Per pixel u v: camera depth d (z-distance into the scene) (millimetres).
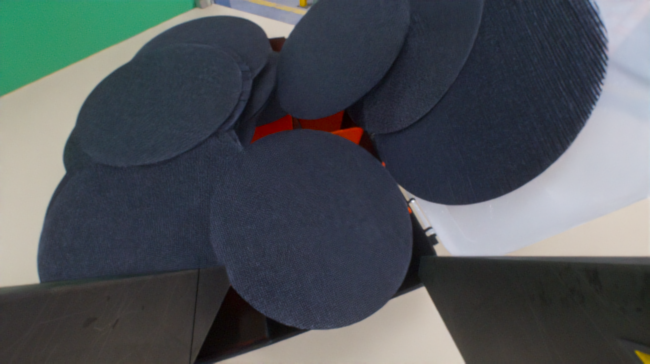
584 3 112
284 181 175
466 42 157
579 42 113
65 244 159
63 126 325
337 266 157
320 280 150
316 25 250
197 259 148
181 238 155
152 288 61
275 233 156
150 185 174
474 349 68
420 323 202
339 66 216
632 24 1643
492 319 59
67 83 381
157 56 243
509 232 252
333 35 231
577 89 114
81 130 203
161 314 64
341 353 189
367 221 180
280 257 150
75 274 149
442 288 85
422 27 185
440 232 250
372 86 191
